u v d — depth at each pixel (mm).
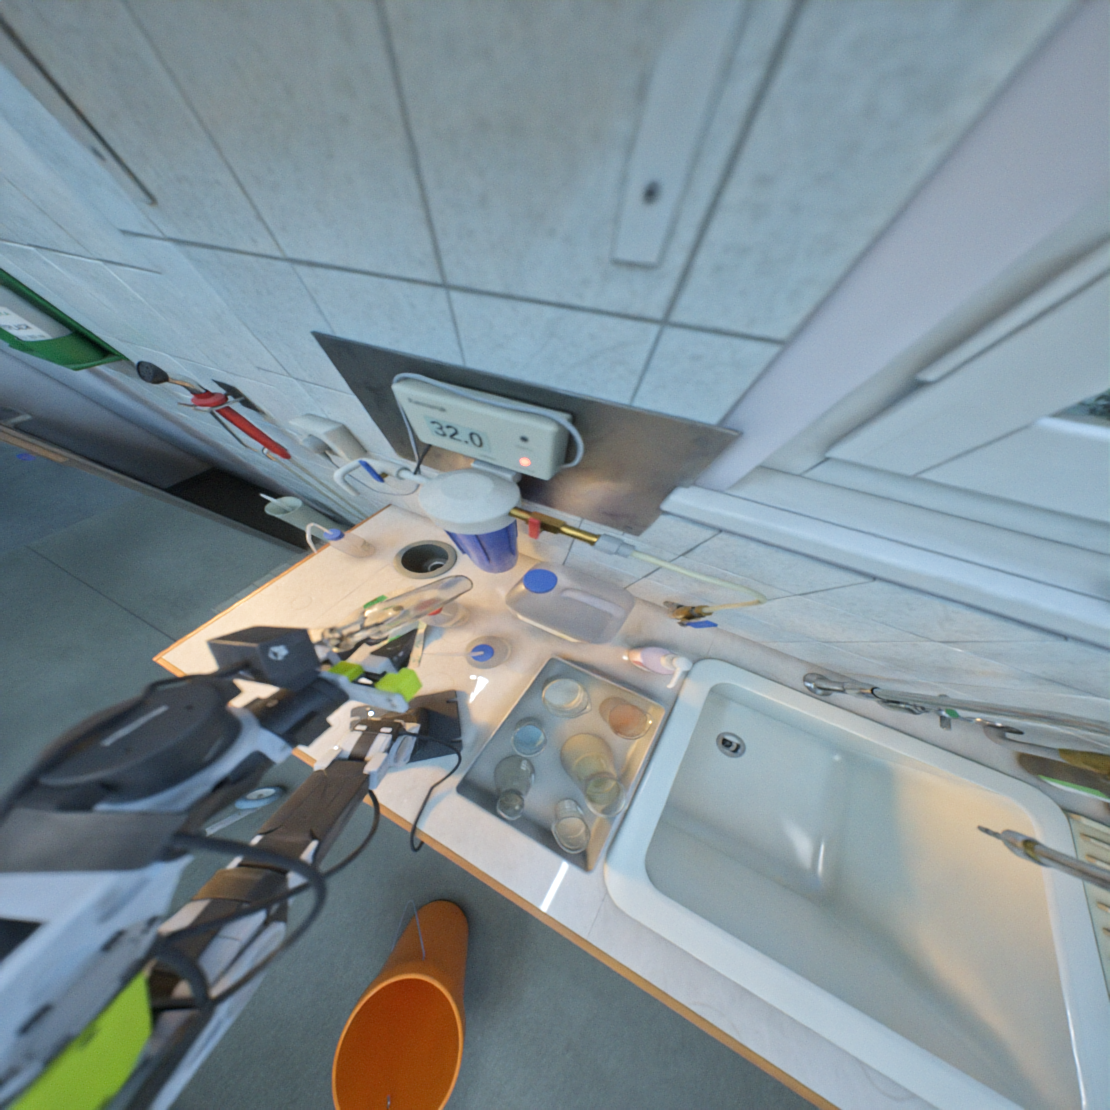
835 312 138
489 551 456
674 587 521
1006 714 338
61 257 360
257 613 629
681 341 170
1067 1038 343
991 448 191
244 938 202
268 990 800
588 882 410
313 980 811
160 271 306
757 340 156
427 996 774
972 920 440
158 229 256
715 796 673
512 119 122
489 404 250
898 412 194
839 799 663
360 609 637
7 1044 97
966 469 208
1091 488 189
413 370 278
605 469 295
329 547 733
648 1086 730
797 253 123
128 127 187
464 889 915
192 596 1471
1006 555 234
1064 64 79
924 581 232
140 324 439
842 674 576
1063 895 405
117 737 142
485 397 257
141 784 141
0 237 376
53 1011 106
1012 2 73
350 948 844
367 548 695
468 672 568
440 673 566
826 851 619
